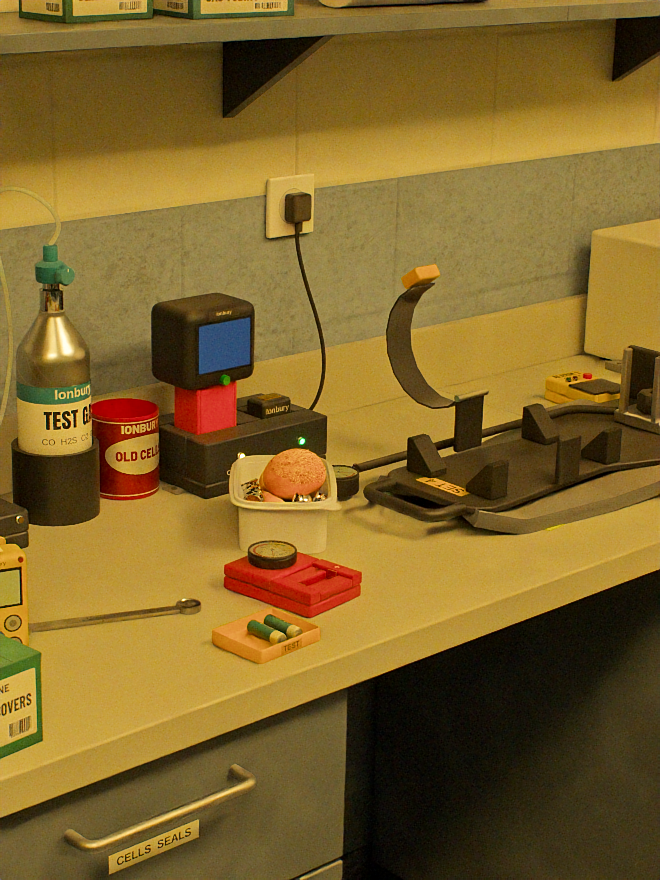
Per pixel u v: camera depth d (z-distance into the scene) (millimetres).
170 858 1794
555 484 2277
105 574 2061
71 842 1681
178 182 2405
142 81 2326
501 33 2759
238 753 1823
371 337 2725
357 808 2972
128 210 2363
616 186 3035
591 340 3003
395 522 2247
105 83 2288
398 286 2738
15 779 1611
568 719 2580
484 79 2755
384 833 2941
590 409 2564
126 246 2373
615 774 2532
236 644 1856
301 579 1992
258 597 1994
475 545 2177
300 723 1875
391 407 2723
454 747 2774
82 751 1657
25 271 2276
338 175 2598
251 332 2332
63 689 1774
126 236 2369
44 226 2280
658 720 2453
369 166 2636
